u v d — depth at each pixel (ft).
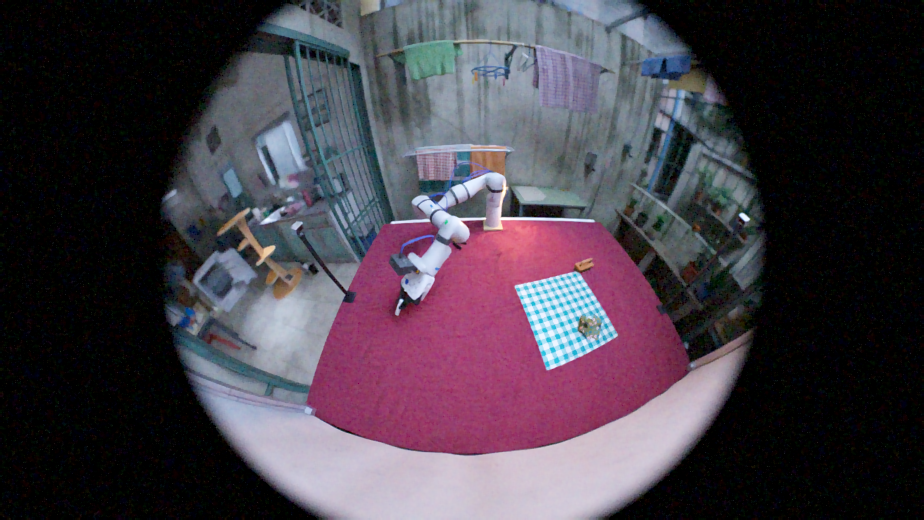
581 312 1.947
